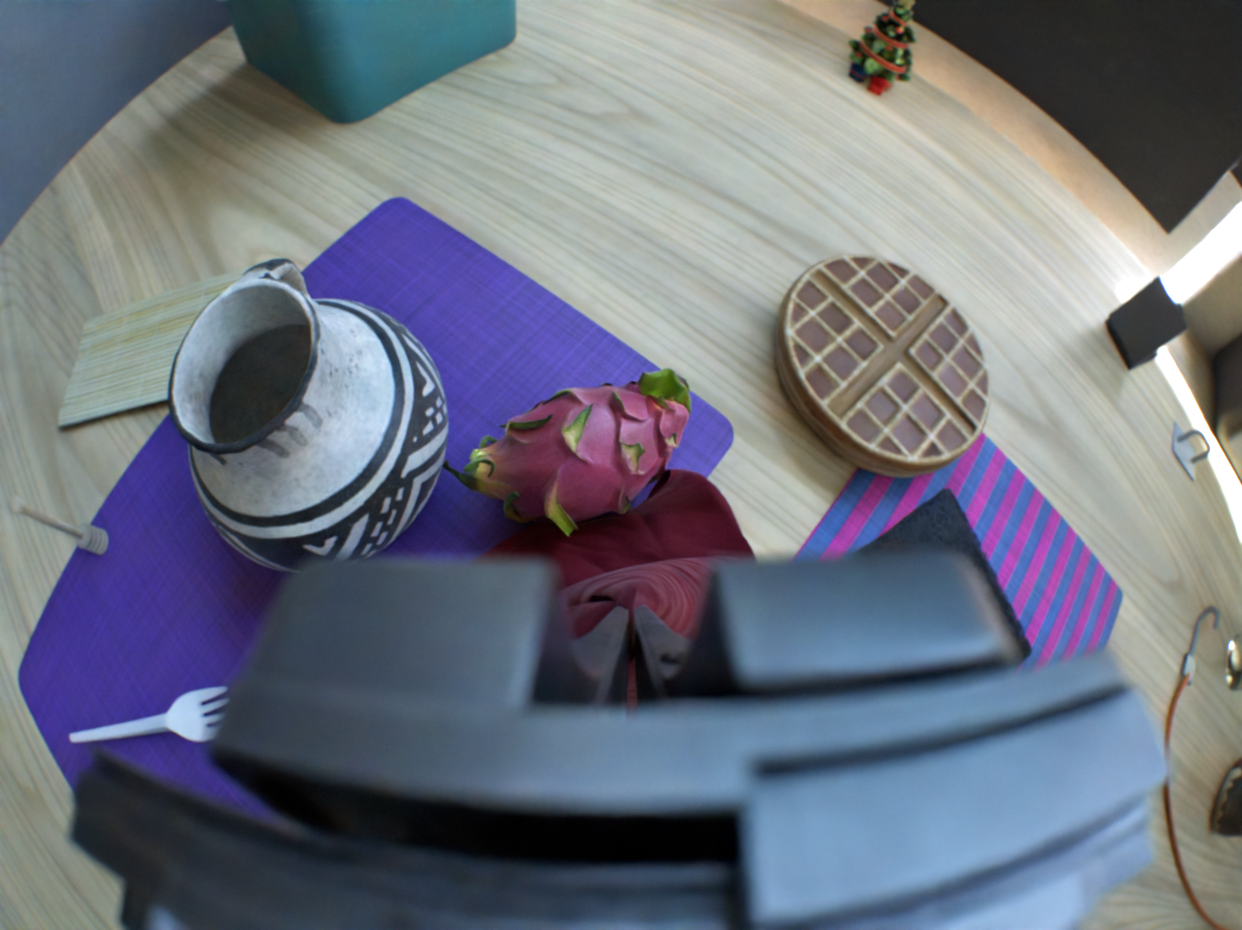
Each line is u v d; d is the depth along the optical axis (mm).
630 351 386
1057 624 344
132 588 301
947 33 517
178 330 362
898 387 353
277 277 224
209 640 299
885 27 459
